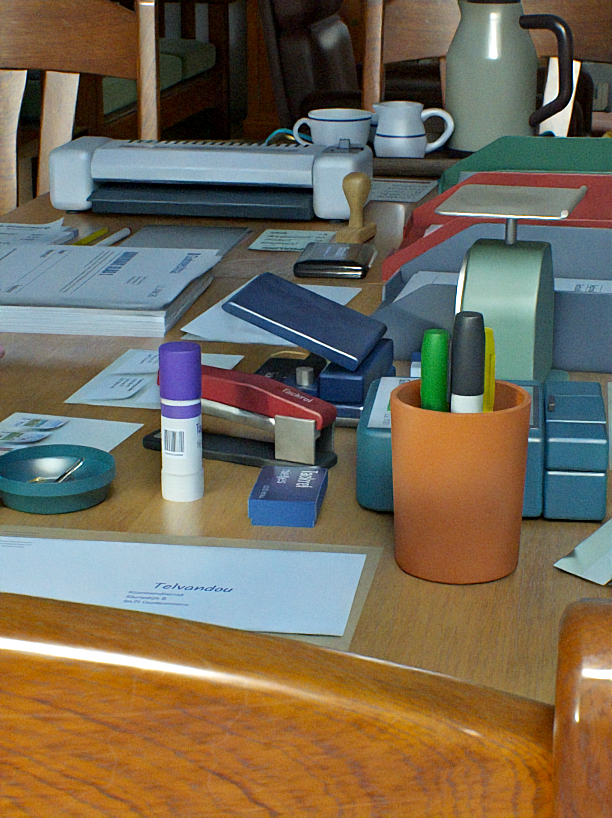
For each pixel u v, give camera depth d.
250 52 7.705
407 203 2.041
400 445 0.949
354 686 0.411
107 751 0.404
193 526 1.040
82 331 1.467
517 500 0.956
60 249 1.654
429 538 0.950
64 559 0.979
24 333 1.472
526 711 0.433
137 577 0.955
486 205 1.235
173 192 1.950
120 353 1.411
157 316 1.454
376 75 2.764
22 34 2.580
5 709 0.399
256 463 1.141
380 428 1.047
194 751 0.405
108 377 1.339
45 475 1.114
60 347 1.429
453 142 2.287
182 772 0.408
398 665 0.429
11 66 2.583
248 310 1.222
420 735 0.411
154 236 1.860
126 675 0.396
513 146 2.121
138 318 1.457
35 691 0.396
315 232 1.874
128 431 1.213
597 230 1.577
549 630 0.898
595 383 1.138
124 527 1.039
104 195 1.941
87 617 0.408
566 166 2.119
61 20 2.575
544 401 1.118
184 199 1.920
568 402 1.098
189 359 1.057
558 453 1.032
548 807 0.426
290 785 0.412
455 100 2.270
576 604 0.424
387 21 2.762
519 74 2.245
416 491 0.946
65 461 1.116
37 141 2.838
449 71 2.274
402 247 1.784
